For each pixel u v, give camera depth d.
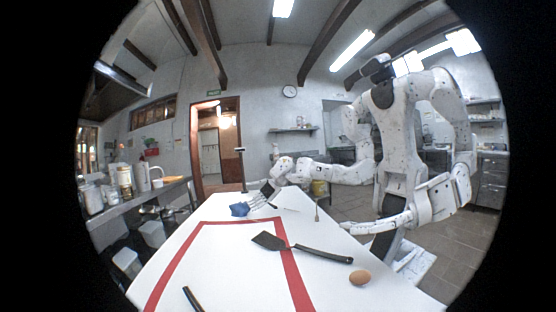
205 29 0.861
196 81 2.167
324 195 2.297
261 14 1.533
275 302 0.173
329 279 0.234
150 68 1.565
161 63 1.772
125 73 0.978
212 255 0.318
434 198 0.163
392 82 0.326
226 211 0.690
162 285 0.106
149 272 0.117
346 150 4.217
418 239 0.820
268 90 2.526
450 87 0.138
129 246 0.245
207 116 4.163
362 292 0.164
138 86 0.618
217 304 0.135
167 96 2.058
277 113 2.582
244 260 0.320
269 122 2.556
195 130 2.399
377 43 2.203
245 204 0.649
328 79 2.798
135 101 0.760
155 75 1.815
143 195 0.388
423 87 0.224
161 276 0.136
